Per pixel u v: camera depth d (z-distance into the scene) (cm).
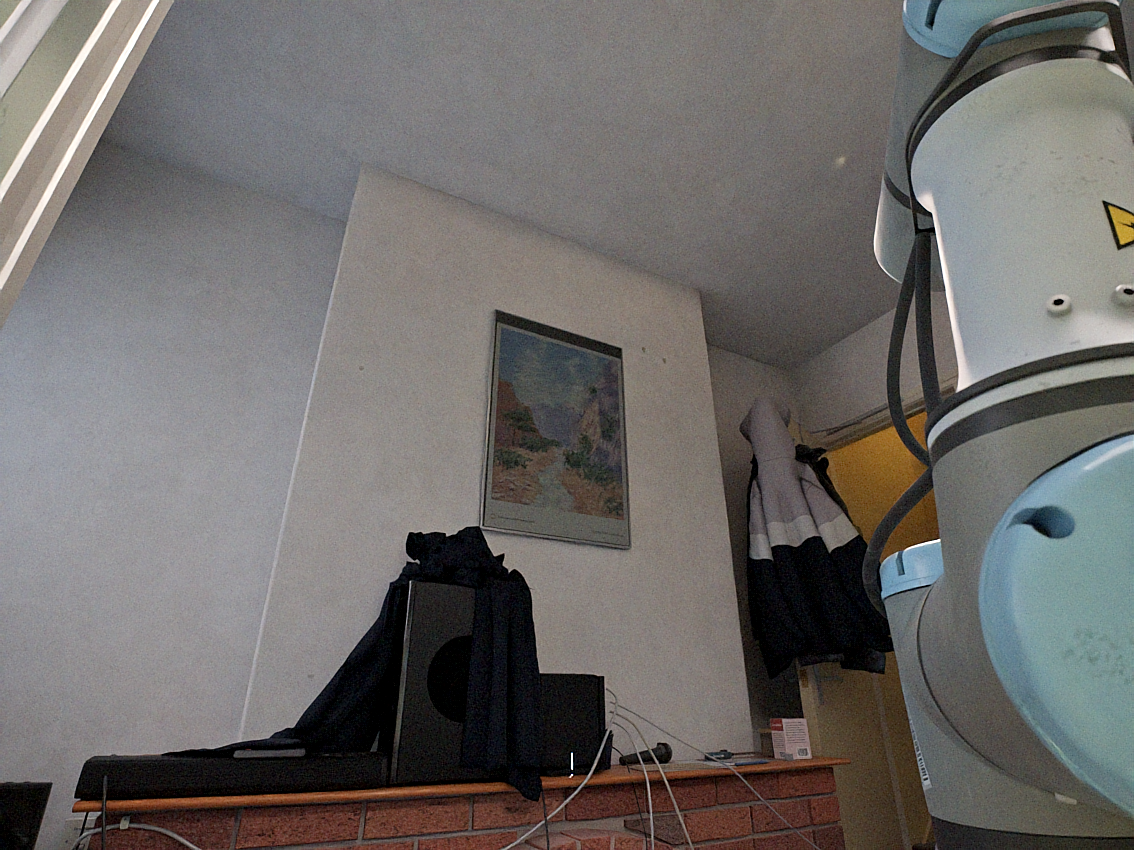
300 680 133.9
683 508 209.9
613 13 157.4
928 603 21.8
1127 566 12.0
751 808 152.9
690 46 165.5
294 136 191.4
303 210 218.9
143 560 154.1
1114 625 11.7
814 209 220.9
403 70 171.6
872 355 282.4
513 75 173.4
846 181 208.8
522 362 197.8
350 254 184.2
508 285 210.8
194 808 101.0
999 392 16.4
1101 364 14.7
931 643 20.1
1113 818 19.4
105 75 24.4
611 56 168.2
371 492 158.6
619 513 193.2
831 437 293.4
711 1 154.5
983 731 17.4
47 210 21.7
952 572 17.3
